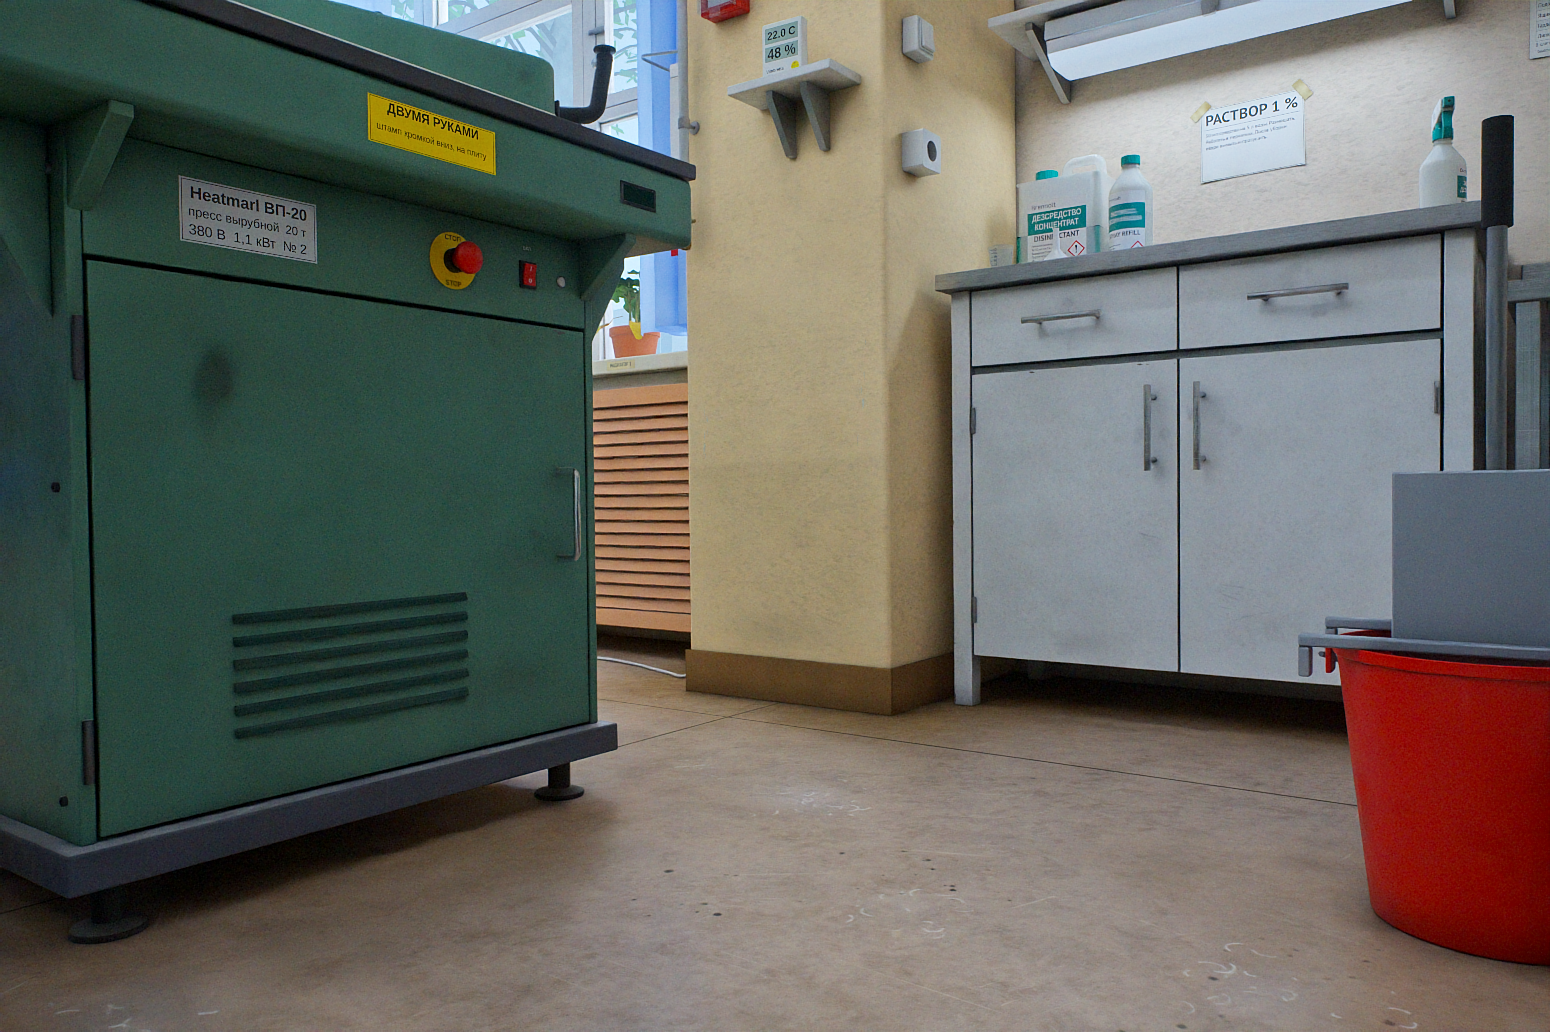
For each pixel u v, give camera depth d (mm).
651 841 1378
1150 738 1913
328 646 1262
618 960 1029
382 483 1317
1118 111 2446
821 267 2197
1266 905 1146
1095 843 1351
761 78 2135
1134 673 2456
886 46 2110
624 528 2922
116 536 1080
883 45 2107
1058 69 2339
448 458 1393
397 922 1126
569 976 996
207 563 1151
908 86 2177
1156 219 2404
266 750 1203
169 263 1119
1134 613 2015
